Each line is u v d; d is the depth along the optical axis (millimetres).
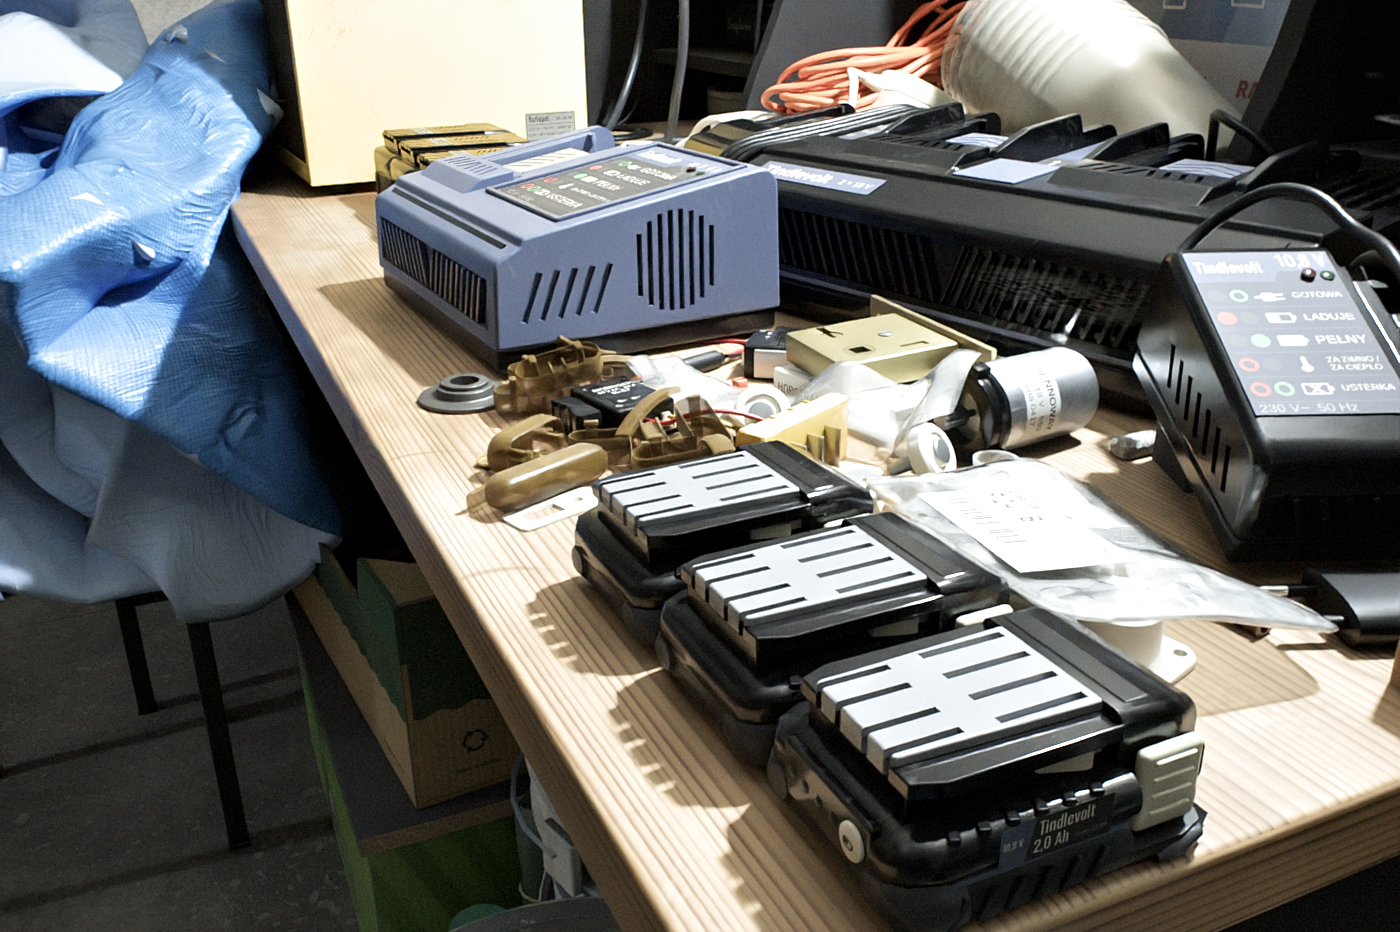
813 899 274
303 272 833
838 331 579
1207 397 416
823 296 688
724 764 320
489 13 1101
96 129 1059
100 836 1440
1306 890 310
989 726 264
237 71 1107
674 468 400
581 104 1168
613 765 320
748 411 525
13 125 1120
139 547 1134
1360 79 715
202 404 1055
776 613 312
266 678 1754
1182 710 278
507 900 1078
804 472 395
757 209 647
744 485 386
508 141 966
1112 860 274
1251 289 431
